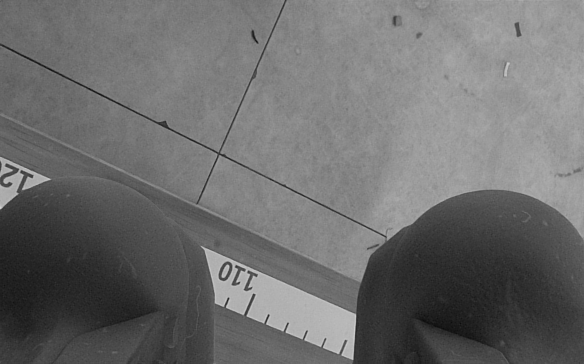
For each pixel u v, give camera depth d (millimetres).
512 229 112
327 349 540
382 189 1584
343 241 1564
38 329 108
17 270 110
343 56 1521
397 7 1552
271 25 1460
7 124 448
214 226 501
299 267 526
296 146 1505
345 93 1531
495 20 1640
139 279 111
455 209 114
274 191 1498
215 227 501
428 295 112
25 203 113
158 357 113
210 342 122
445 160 1631
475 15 1621
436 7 1585
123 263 110
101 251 110
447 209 115
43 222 111
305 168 1516
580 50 1730
